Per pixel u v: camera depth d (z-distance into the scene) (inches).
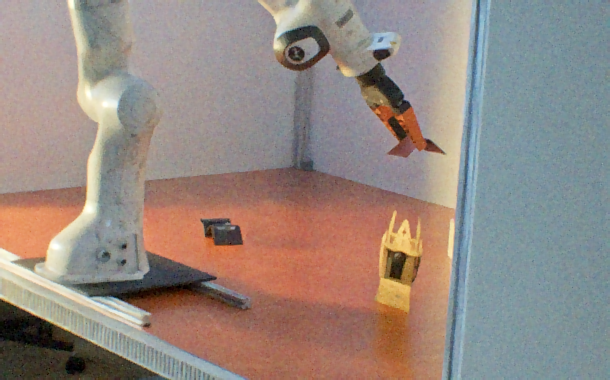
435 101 155.47
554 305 87.31
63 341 190.04
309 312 113.80
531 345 86.63
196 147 162.75
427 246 137.45
